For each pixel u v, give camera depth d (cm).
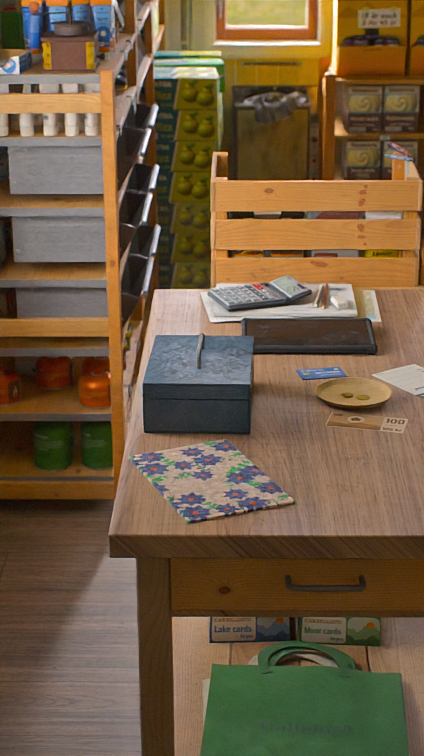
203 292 316.3
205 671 286.3
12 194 393.3
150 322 299.0
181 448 236.5
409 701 276.0
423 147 633.8
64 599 362.7
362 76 586.3
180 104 541.0
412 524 211.0
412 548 208.3
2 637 345.8
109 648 340.8
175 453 234.6
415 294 315.8
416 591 214.6
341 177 616.1
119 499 219.5
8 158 412.4
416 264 318.8
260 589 214.9
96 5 383.2
